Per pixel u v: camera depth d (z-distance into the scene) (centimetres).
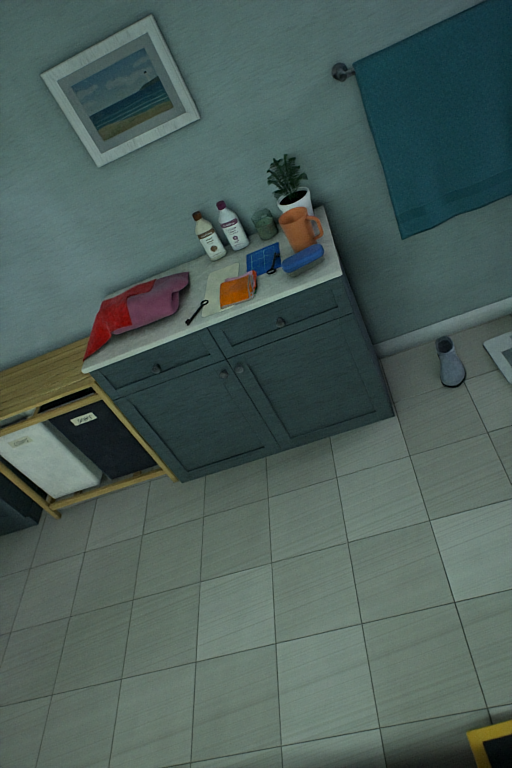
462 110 188.4
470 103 187.0
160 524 252.2
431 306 252.8
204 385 213.2
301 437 233.3
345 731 164.3
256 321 194.7
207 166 207.6
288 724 171.9
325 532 214.4
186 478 247.7
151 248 228.5
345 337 199.9
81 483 270.9
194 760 175.7
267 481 244.5
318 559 207.5
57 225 220.4
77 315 248.4
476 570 181.5
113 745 189.6
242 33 180.2
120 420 238.6
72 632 229.8
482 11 171.0
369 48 184.4
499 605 171.3
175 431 229.0
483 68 180.3
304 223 189.5
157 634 212.9
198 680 193.6
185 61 184.8
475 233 229.9
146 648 210.6
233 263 213.6
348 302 190.1
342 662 178.3
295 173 203.0
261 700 180.3
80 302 244.0
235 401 218.3
